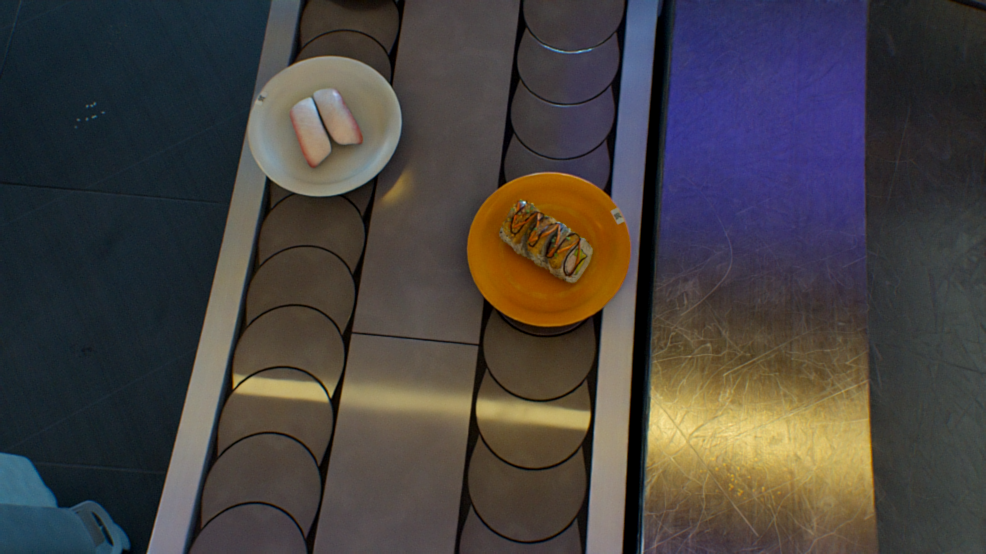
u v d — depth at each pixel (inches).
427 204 33.29
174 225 79.52
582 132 33.93
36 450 74.09
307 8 36.56
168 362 75.57
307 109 33.18
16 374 76.24
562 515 29.56
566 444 30.27
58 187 81.49
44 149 82.77
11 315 77.92
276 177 32.95
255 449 31.01
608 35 35.15
